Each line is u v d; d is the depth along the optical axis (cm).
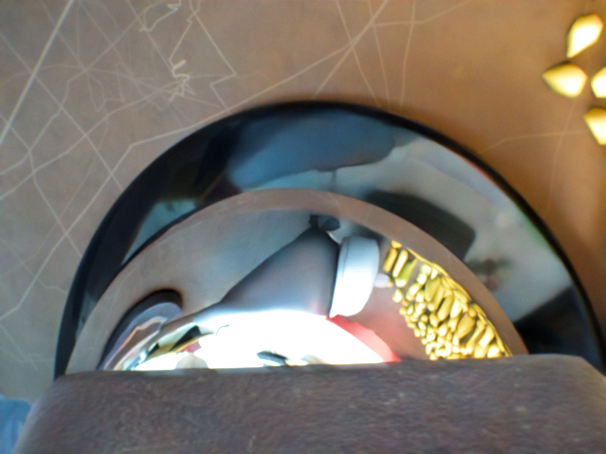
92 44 16.3
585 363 5.9
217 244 13.6
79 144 16.6
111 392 5.7
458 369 5.8
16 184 17.0
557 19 14.6
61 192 16.9
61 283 17.1
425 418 5.4
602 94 14.4
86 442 5.3
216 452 5.2
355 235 13.5
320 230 13.5
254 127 15.3
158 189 15.7
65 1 16.3
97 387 5.8
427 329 12.9
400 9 15.1
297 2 15.5
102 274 16.1
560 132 14.9
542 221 14.9
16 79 16.7
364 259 13.2
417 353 12.7
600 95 14.4
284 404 5.6
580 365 5.9
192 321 12.8
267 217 13.7
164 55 16.1
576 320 14.7
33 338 17.4
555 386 5.6
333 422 5.4
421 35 15.1
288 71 15.7
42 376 17.5
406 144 14.9
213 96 16.0
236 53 15.8
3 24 16.6
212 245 13.6
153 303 13.4
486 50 15.0
